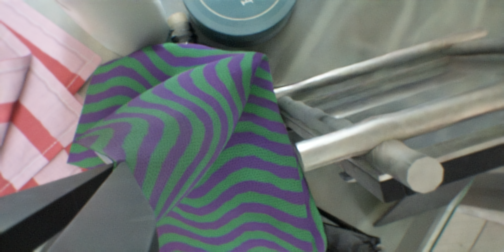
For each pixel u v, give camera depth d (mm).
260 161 248
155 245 83
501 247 1072
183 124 196
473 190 441
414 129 115
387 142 113
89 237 80
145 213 92
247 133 251
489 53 264
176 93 219
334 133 117
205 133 203
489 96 115
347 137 115
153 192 168
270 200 250
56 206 104
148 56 279
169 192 180
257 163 248
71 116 309
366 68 295
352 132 115
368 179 127
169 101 212
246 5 280
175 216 286
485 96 115
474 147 117
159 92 221
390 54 296
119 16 237
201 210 270
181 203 274
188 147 190
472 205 424
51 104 308
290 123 260
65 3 225
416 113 115
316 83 294
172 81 229
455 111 115
